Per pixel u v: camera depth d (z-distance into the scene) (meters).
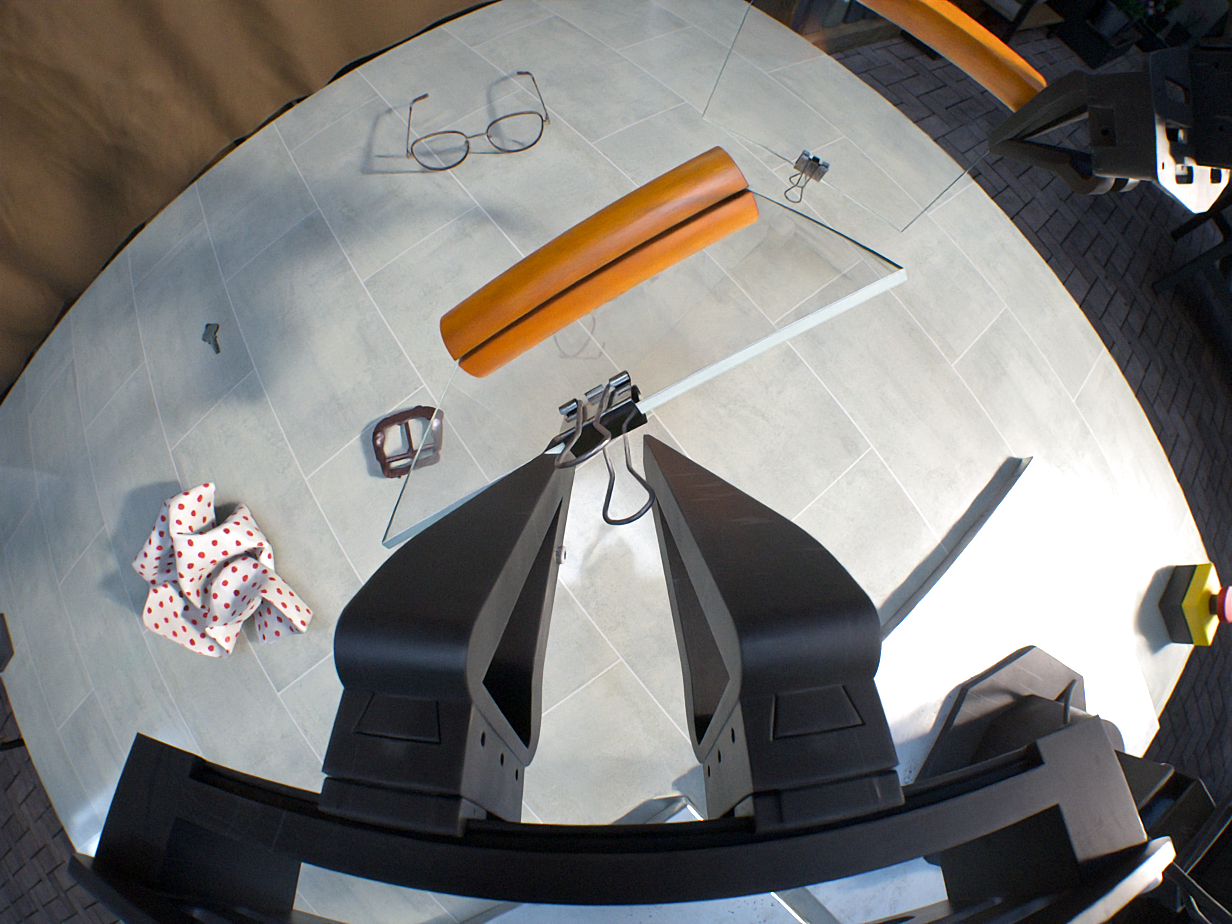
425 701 0.054
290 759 0.289
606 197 0.389
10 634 0.282
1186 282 1.326
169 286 0.371
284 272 0.372
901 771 0.283
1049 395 0.364
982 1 1.420
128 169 0.323
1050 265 1.256
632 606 0.322
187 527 0.266
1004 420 0.357
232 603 0.274
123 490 0.326
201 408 0.344
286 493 0.331
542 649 0.094
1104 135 0.105
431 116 0.412
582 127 0.408
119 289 0.371
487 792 0.056
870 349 0.365
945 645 0.303
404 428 0.344
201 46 0.283
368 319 0.362
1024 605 0.309
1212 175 0.096
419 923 0.263
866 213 0.396
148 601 0.247
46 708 0.270
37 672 0.278
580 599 0.323
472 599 0.060
